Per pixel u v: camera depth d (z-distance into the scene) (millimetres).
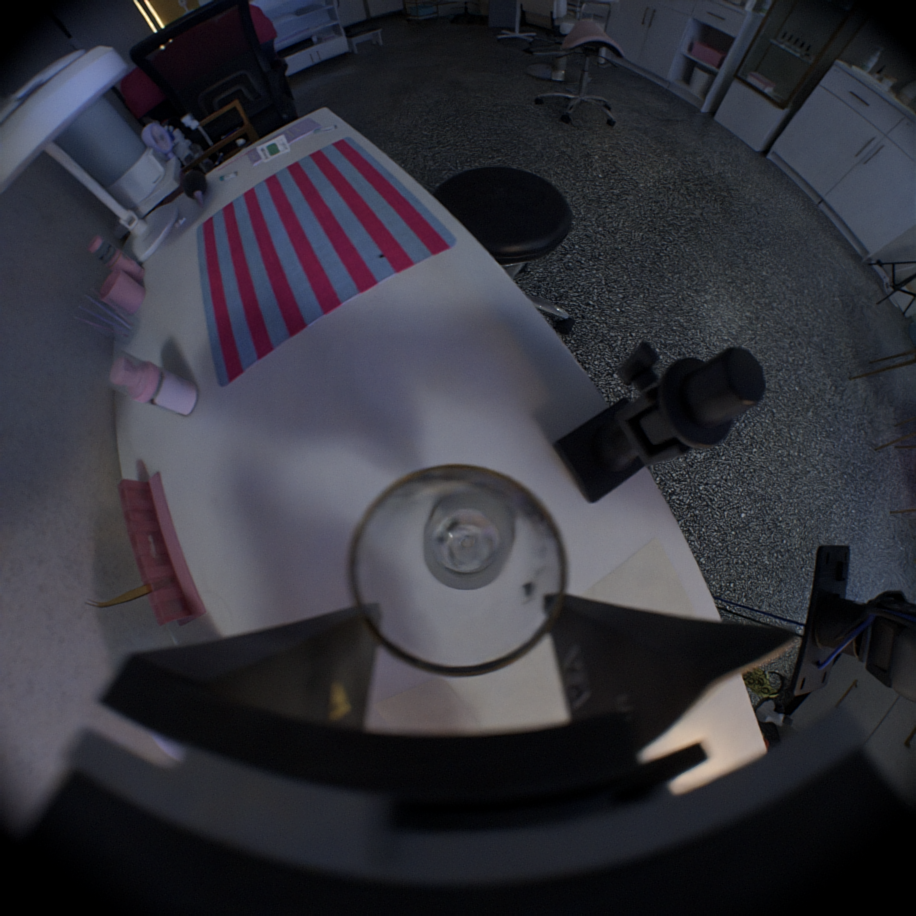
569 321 1061
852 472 909
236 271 341
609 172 1287
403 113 1507
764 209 1234
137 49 317
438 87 1592
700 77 1287
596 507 266
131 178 330
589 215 1220
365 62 1882
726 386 105
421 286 315
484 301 308
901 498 835
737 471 975
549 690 236
